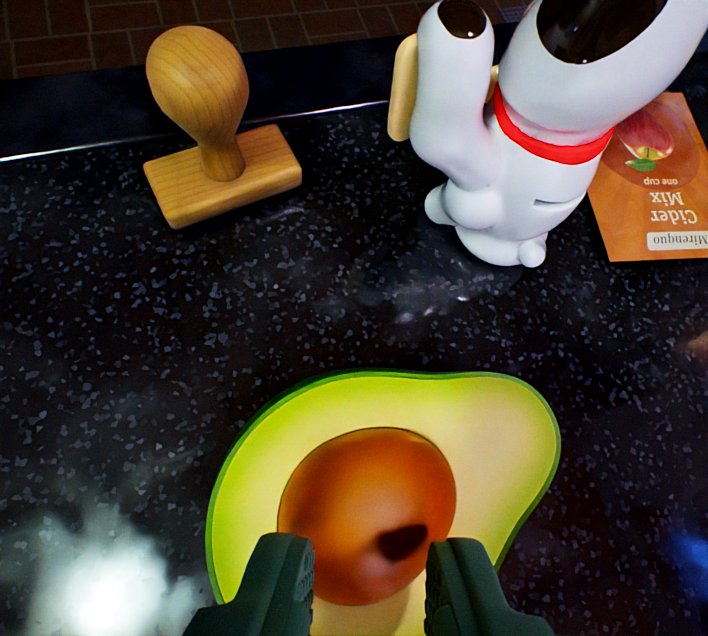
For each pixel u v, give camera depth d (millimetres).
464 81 115
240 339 176
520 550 164
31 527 145
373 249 199
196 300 179
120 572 144
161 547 148
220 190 179
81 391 161
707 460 186
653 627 161
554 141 141
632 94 119
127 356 168
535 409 134
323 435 123
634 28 104
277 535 85
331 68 232
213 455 160
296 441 121
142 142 203
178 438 161
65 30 1360
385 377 131
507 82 129
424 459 113
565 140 139
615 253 210
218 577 108
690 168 233
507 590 158
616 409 188
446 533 112
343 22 1540
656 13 102
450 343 188
